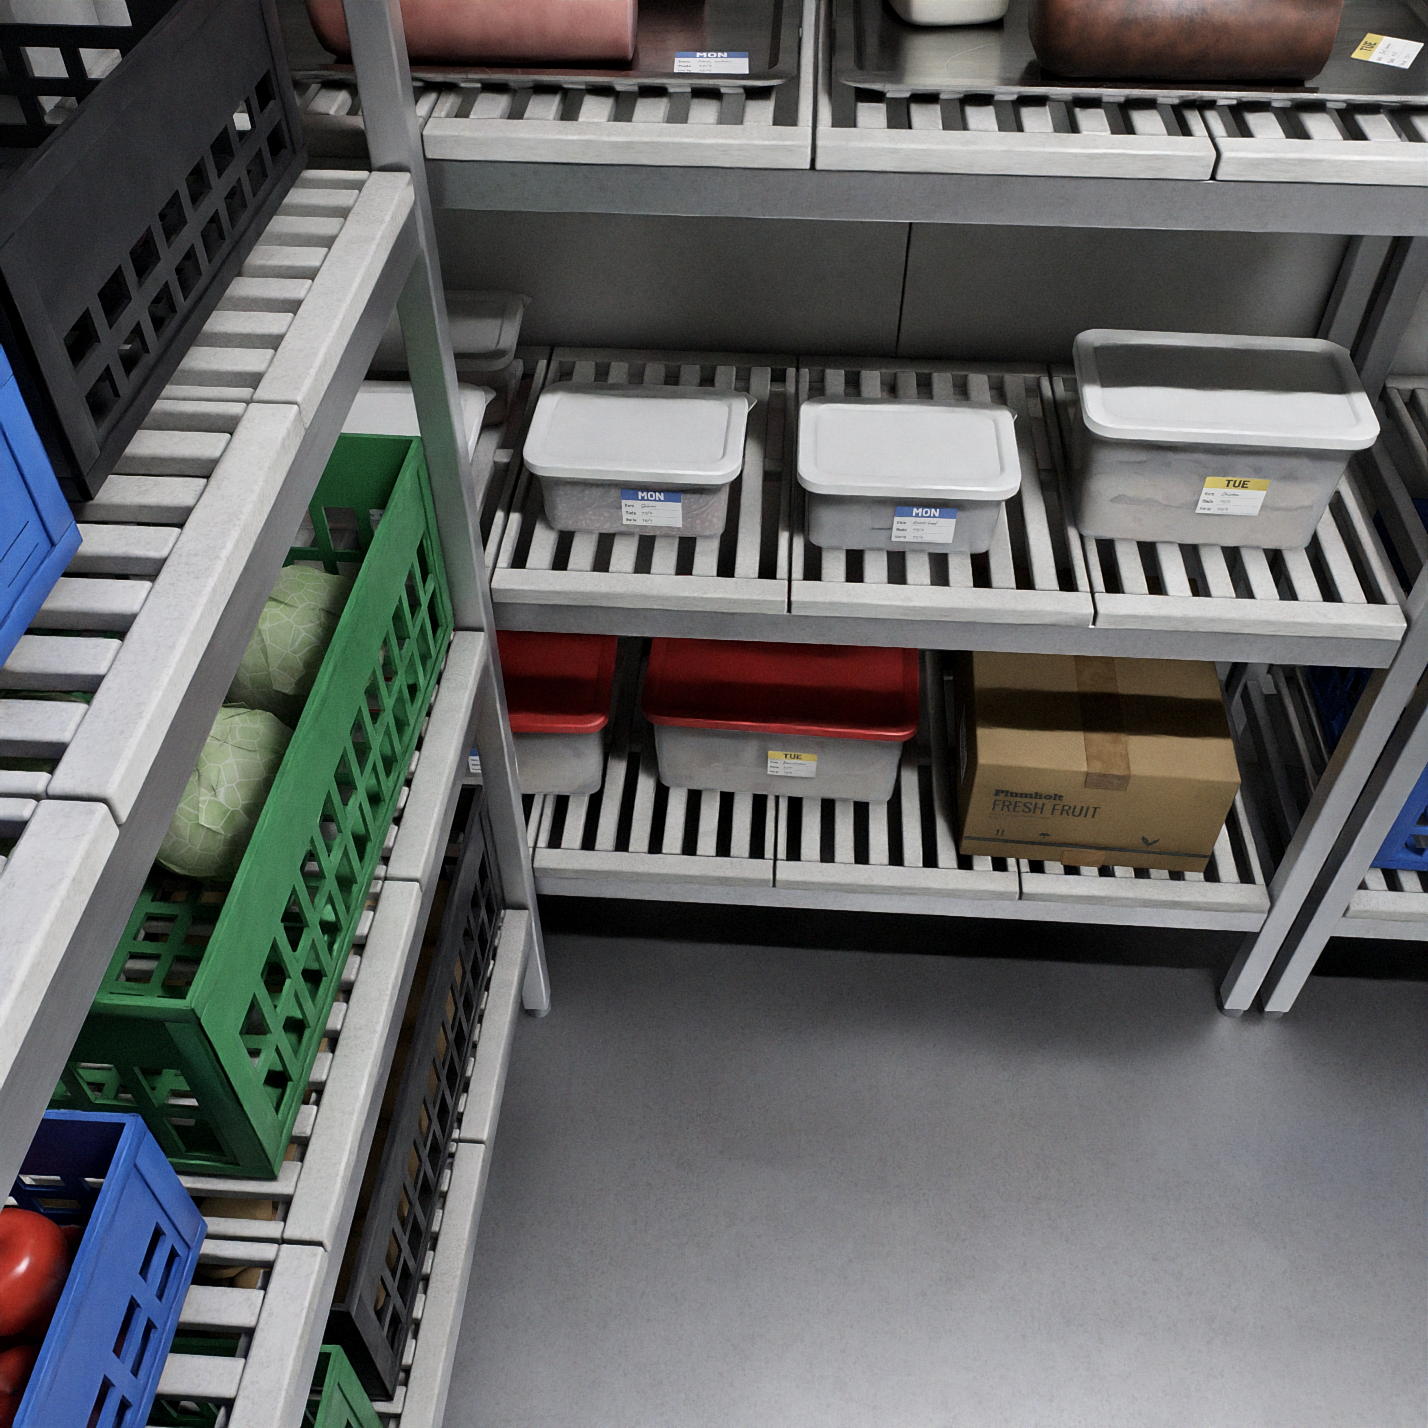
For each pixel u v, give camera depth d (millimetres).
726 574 1930
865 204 1060
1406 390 1607
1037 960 1885
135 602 668
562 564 1937
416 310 1080
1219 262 1553
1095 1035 1804
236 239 876
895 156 1029
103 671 637
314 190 973
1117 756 1581
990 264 1573
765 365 1642
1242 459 1390
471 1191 1399
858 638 1385
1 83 959
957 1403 1491
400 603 1146
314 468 827
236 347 852
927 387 1646
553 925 1928
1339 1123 1717
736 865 1687
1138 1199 1649
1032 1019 1821
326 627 1148
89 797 586
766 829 1727
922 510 1348
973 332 1636
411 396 1430
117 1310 783
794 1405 1490
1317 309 1586
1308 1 1029
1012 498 1805
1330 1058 1780
